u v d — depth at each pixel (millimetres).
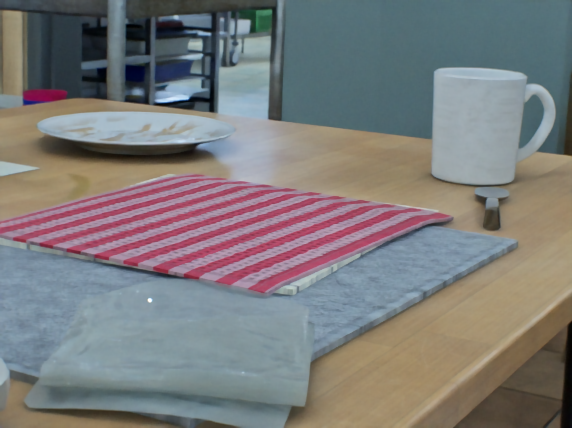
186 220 822
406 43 3260
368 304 670
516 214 930
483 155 1025
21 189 948
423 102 3250
